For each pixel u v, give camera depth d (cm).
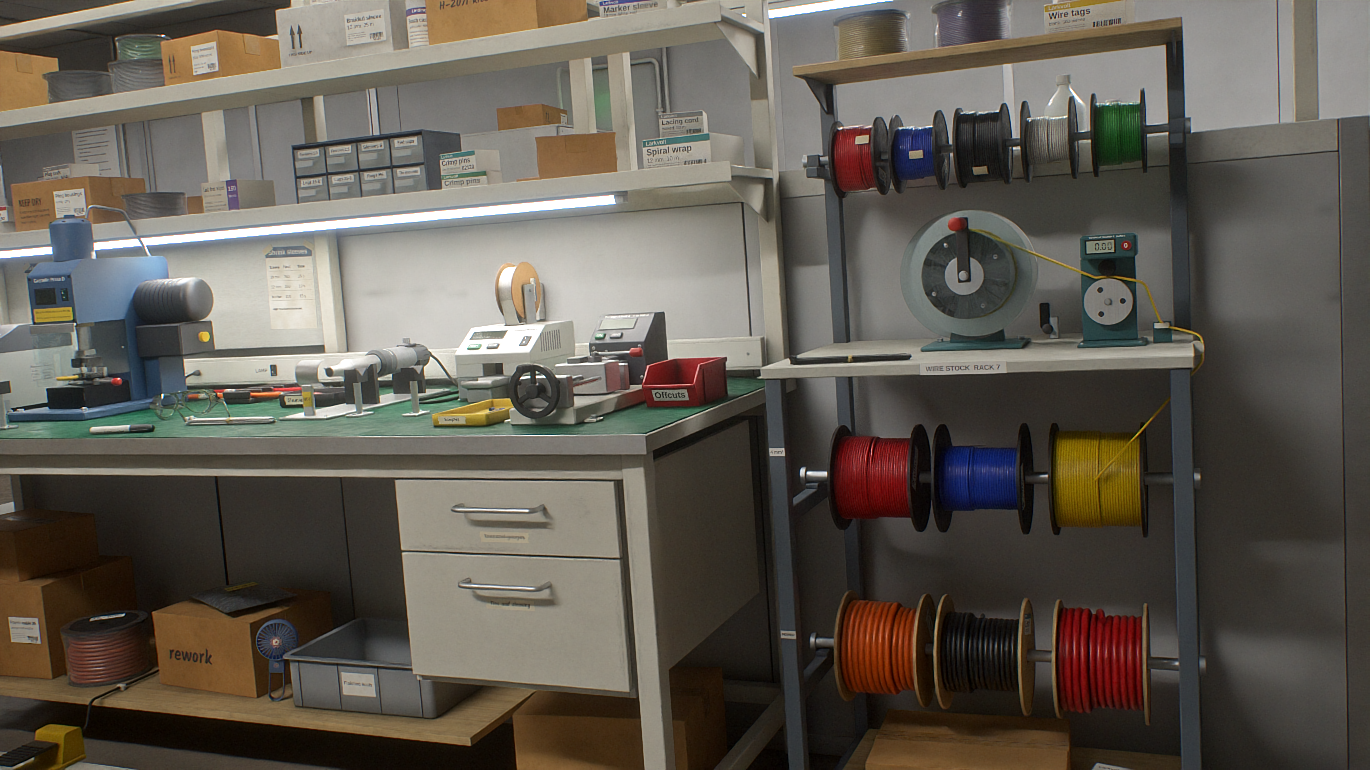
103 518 351.9
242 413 264.8
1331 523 229.6
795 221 262.6
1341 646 231.5
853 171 233.7
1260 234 228.4
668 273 275.3
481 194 256.2
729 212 268.1
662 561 217.5
